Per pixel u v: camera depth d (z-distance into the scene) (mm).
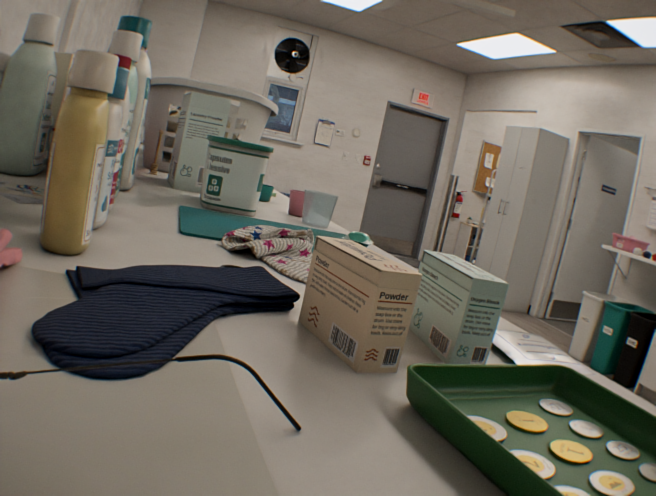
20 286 321
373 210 7532
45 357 238
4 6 1036
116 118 536
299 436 234
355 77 6977
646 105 4295
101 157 440
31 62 761
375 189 7477
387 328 328
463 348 369
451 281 390
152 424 210
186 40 5835
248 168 883
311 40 6704
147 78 855
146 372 253
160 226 651
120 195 831
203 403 240
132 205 760
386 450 236
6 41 1154
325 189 7171
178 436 206
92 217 449
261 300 405
